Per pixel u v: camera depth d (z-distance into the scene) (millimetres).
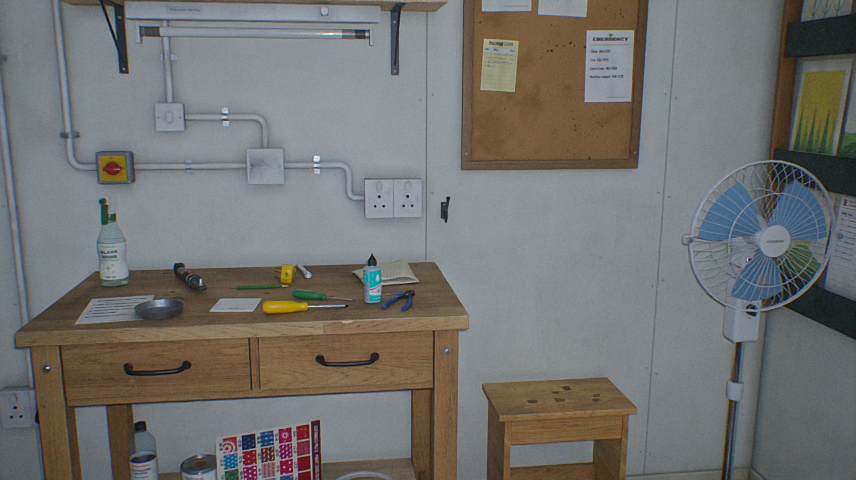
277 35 1922
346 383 1701
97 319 1639
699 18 2192
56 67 1982
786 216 1941
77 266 2098
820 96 2102
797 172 2157
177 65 2023
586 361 2375
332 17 1913
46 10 1951
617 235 2299
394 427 2332
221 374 1656
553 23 2124
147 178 2074
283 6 1892
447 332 1701
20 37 1955
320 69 2076
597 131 2208
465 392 2340
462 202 2211
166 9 1856
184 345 1631
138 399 1654
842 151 2000
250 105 2070
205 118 2042
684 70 2219
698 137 2269
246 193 2119
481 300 2283
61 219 2065
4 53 1958
